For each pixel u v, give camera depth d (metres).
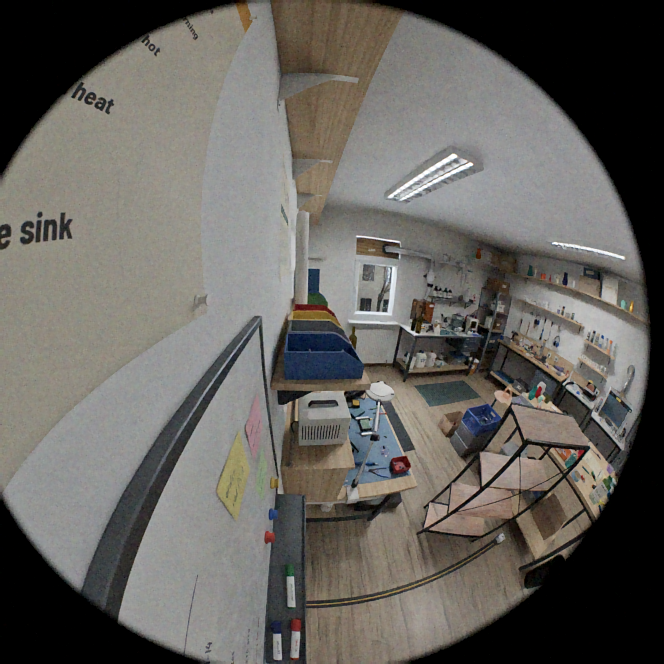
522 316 2.184
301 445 0.671
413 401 2.478
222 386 0.149
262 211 0.290
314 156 0.700
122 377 0.057
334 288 2.973
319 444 0.672
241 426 0.192
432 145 0.622
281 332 0.670
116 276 0.051
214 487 0.108
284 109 0.319
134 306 0.063
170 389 0.092
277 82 0.174
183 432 0.082
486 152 0.430
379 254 2.775
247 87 0.090
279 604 0.114
